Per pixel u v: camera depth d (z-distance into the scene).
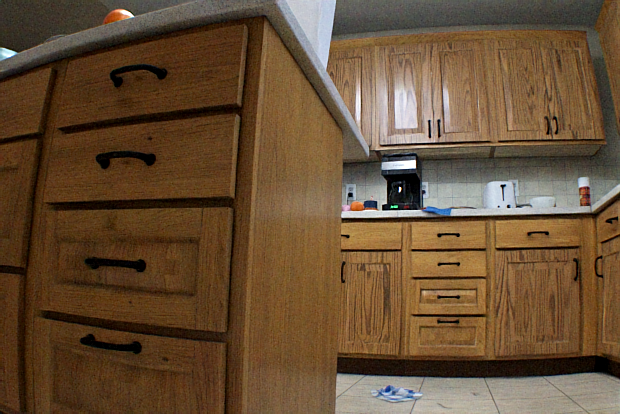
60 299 0.786
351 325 2.636
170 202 0.780
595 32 3.129
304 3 1.238
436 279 2.572
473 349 2.421
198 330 0.721
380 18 3.445
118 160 0.804
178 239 0.741
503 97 2.930
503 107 2.918
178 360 0.699
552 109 2.823
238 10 0.791
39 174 0.887
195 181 0.750
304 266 0.992
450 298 2.512
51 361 0.771
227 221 0.720
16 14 3.190
